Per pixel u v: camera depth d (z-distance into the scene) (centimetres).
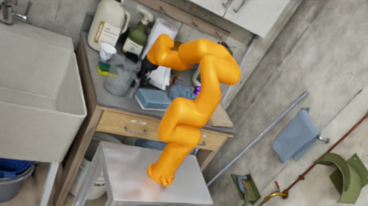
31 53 159.8
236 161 253.7
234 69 127.4
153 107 166.6
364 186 174.5
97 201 223.1
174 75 201.5
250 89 245.9
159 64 145.9
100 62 162.7
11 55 157.0
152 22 188.8
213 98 124.7
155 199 143.8
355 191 172.1
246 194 229.7
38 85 173.2
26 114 132.5
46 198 181.7
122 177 140.9
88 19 171.7
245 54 225.3
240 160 250.2
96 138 215.3
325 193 192.0
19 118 132.9
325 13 199.2
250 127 243.7
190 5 189.0
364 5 180.3
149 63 155.7
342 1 190.8
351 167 177.6
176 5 186.0
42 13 164.2
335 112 190.1
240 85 252.0
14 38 152.1
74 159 175.3
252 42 220.8
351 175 170.9
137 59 182.7
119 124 165.1
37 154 152.7
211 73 119.4
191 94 189.2
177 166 147.6
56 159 159.6
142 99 162.8
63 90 172.3
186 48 131.9
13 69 162.1
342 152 185.2
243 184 232.4
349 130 179.5
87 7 169.6
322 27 200.3
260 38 224.7
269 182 226.1
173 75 200.8
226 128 199.2
